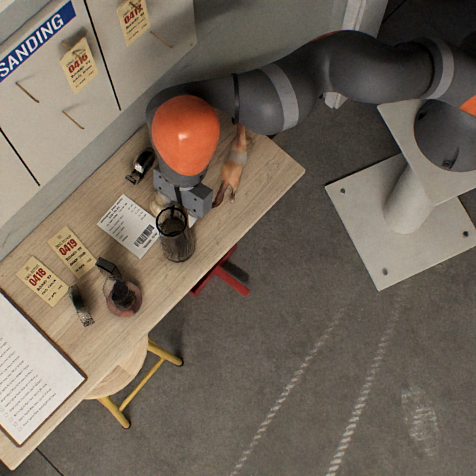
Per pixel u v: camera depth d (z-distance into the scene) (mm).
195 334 2748
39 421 1740
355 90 1538
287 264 2820
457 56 1657
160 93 1483
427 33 3090
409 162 2130
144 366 2715
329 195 2881
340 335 2747
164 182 1630
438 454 2629
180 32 1701
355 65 1520
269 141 1938
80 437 2646
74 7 1313
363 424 2659
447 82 1659
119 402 2680
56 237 1865
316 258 2826
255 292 2790
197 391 2691
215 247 1861
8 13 1213
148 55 1660
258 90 1476
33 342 1791
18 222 1782
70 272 1843
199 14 1755
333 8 2450
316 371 2711
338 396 2686
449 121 1973
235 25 1958
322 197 2892
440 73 1635
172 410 2673
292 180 1909
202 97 1533
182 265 1848
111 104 1689
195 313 2769
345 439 2644
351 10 2354
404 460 2624
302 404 2679
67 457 2626
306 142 2954
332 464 2621
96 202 1893
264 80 1482
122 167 1919
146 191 1901
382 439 2644
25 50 1289
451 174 2119
